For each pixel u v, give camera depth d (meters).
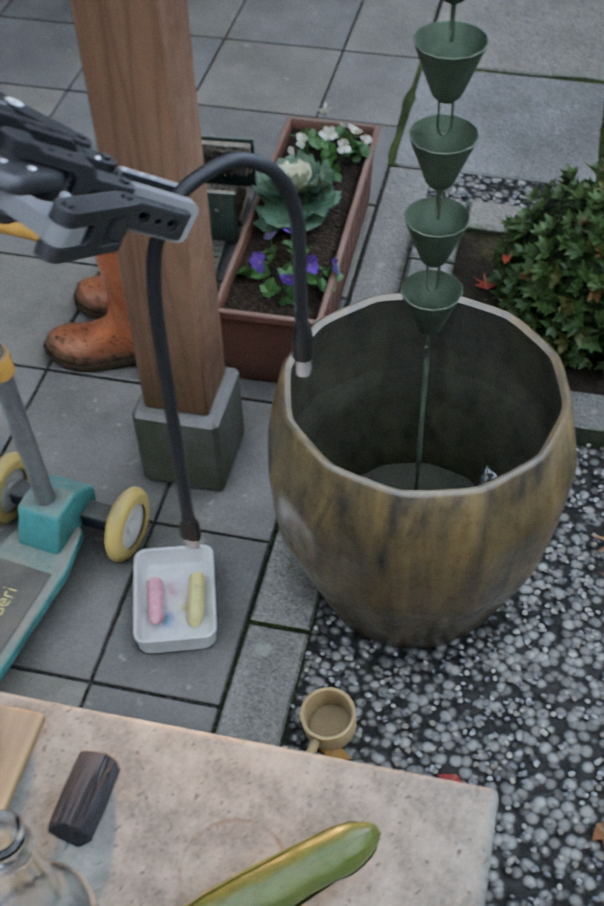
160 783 0.832
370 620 1.598
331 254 2.064
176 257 1.558
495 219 2.292
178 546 1.776
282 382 1.492
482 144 2.544
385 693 1.647
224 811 0.817
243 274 2.007
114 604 1.756
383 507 1.382
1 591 1.697
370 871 0.787
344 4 2.963
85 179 0.510
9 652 1.630
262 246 2.080
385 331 1.660
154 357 1.714
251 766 0.839
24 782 0.834
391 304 1.607
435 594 1.485
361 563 1.457
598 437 1.938
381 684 1.660
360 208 2.262
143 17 1.301
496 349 1.641
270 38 2.857
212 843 0.802
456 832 0.804
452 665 1.683
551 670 1.673
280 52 2.812
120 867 0.791
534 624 1.725
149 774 0.836
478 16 2.915
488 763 1.574
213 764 0.841
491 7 2.944
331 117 2.622
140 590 1.754
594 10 2.927
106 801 0.809
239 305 1.975
